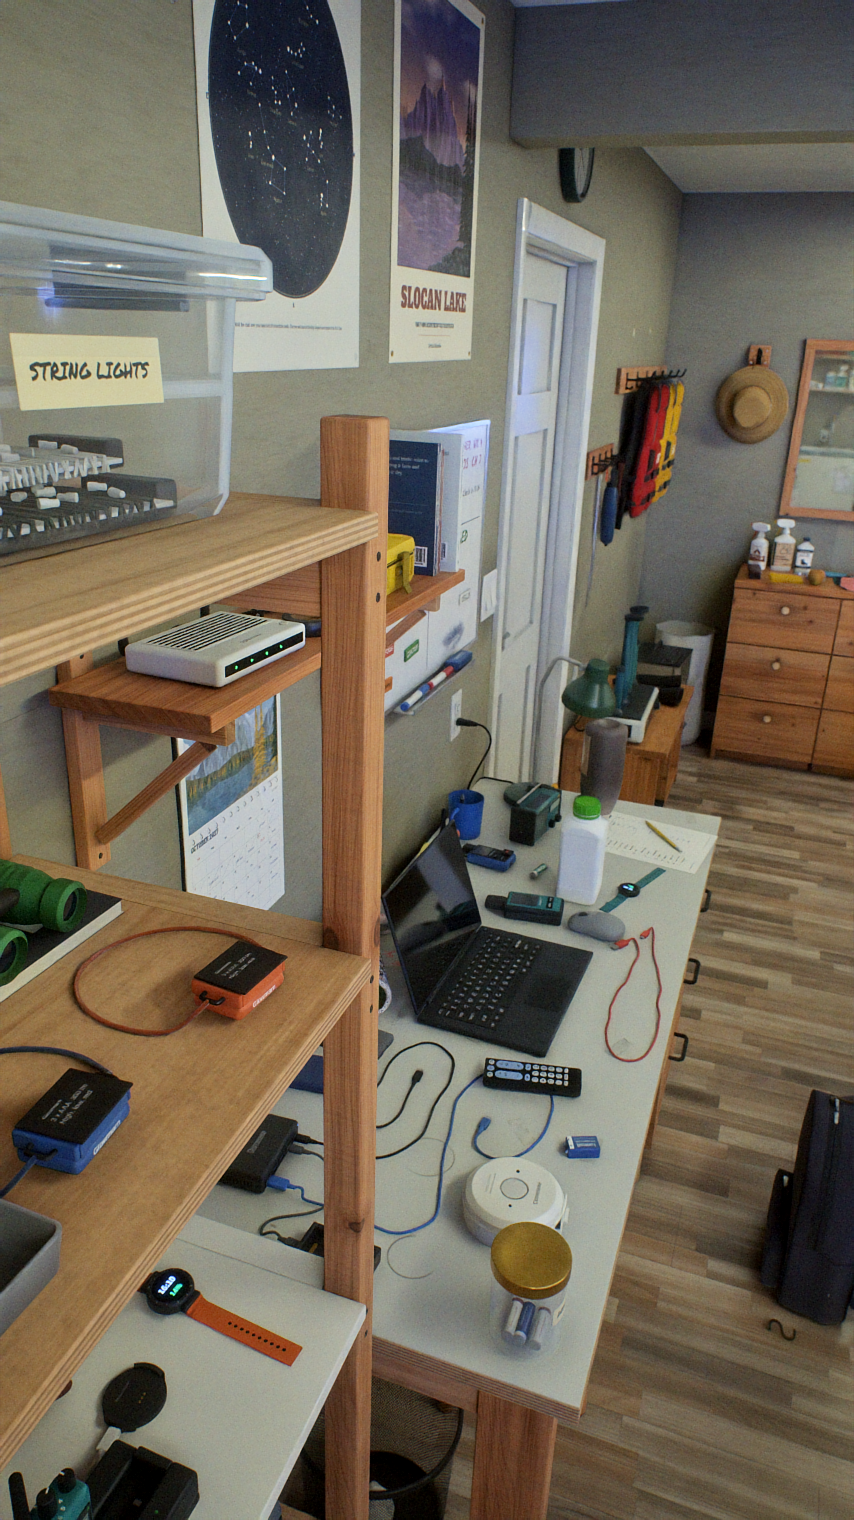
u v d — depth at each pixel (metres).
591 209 2.988
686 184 4.320
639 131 2.114
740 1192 2.368
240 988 0.744
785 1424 1.858
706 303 4.608
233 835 1.517
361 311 1.658
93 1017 0.753
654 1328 2.030
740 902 3.619
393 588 1.478
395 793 2.185
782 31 1.977
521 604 3.326
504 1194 1.312
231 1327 0.957
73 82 0.985
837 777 4.729
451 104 1.869
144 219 1.115
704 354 4.682
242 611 1.359
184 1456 0.848
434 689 2.175
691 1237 2.242
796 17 1.962
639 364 4.149
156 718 1.008
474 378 2.240
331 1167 0.942
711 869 3.842
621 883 2.169
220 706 1.010
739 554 4.927
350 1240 0.967
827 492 4.693
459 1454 1.786
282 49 1.315
